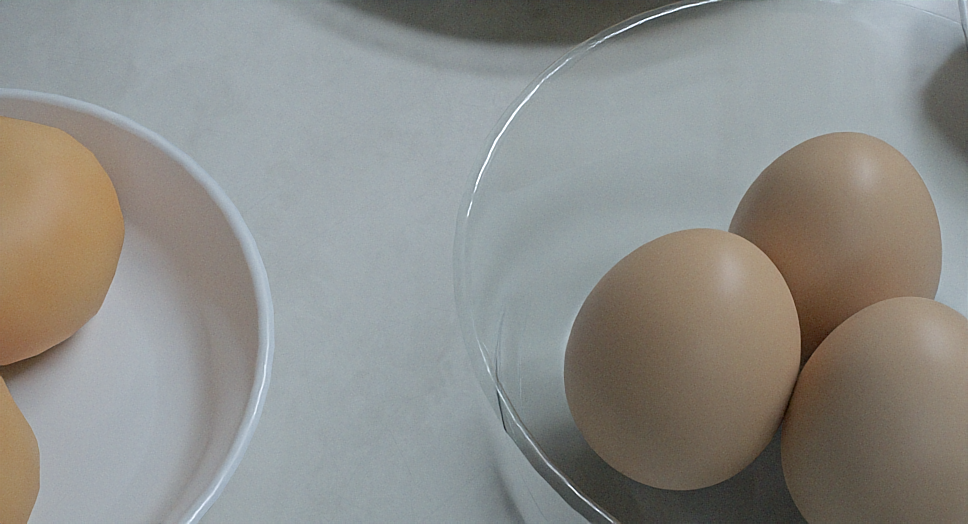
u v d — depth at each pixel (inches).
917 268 13.66
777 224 13.62
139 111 16.59
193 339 14.67
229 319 14.32
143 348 14.69
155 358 14.64
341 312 15.38
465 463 14.58
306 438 14.65
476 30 17.35
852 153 13.44
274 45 17.13
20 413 13.02
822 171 13.42
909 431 12.50
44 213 13.70
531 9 17.54
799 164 13.62
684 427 13.00
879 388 12.54
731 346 12.73
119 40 17.09
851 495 12.85
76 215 13.86
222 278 14.47
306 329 15.27
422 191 16.18
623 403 13.08
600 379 13.18
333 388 14.94
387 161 16.36
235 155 16.33
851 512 12.93
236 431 13.30
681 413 12.92
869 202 13.31
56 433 14.19
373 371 15.05
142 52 17.02
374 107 16.73
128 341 14.72
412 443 14.67
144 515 13.74
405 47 17.18
